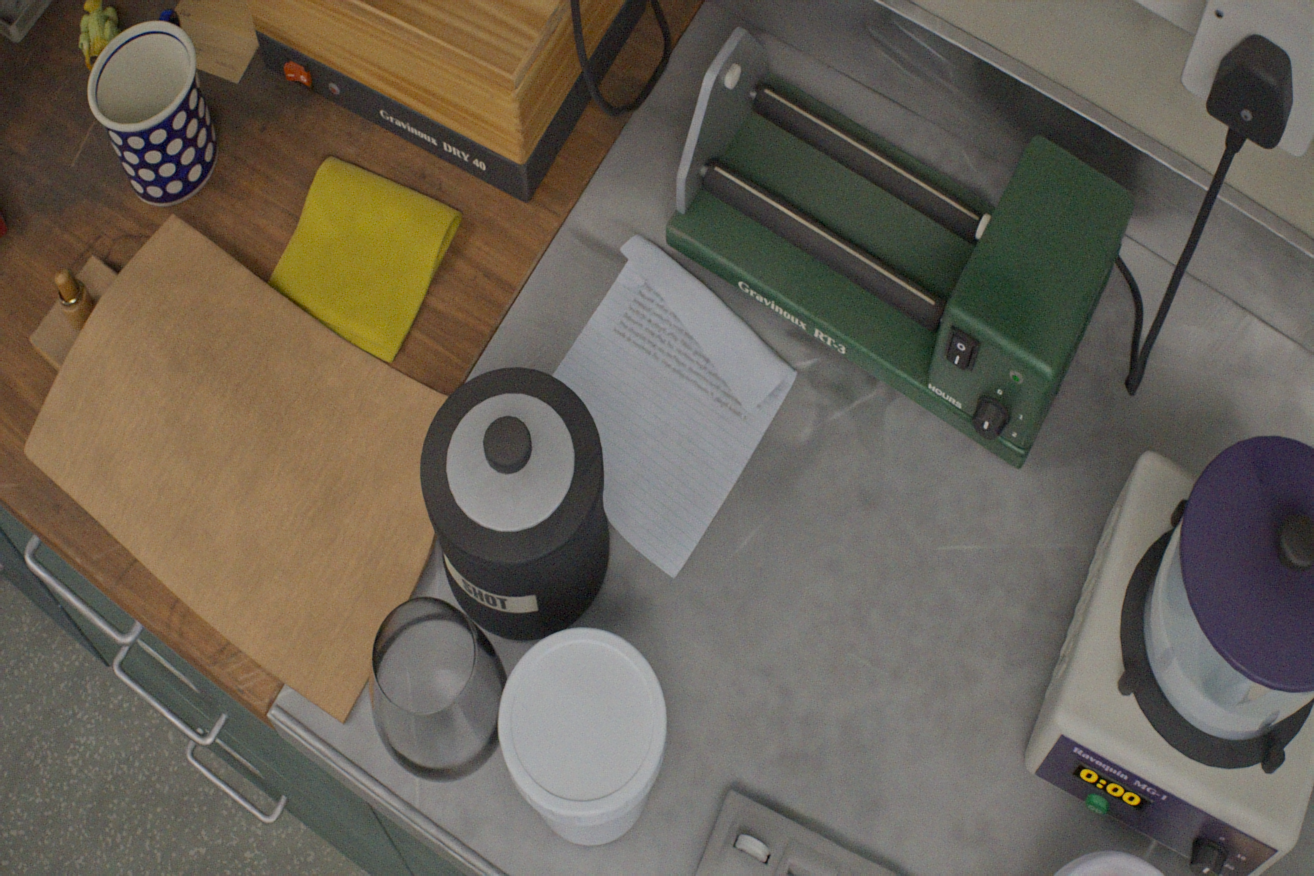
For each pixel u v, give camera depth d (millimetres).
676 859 952
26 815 1860
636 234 1133
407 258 1117
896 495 1050
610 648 894
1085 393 1080
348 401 1071
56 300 1117
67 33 1224
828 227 1100
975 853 951
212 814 1868
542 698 882
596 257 1126
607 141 1167
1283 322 1090
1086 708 879
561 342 1098
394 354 1094
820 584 1025
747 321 1104
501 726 874
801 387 1083
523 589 942
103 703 1925
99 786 1879
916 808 963
